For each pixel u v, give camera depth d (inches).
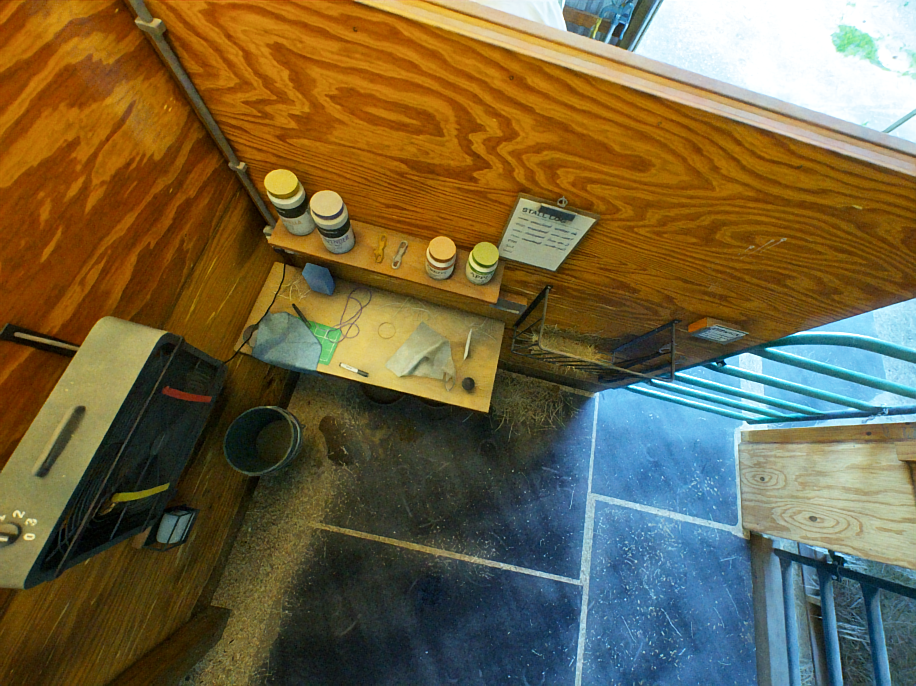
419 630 76.99
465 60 24.54
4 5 22.58
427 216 41.76
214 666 70.39
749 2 180.80
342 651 73.96
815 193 28.06
